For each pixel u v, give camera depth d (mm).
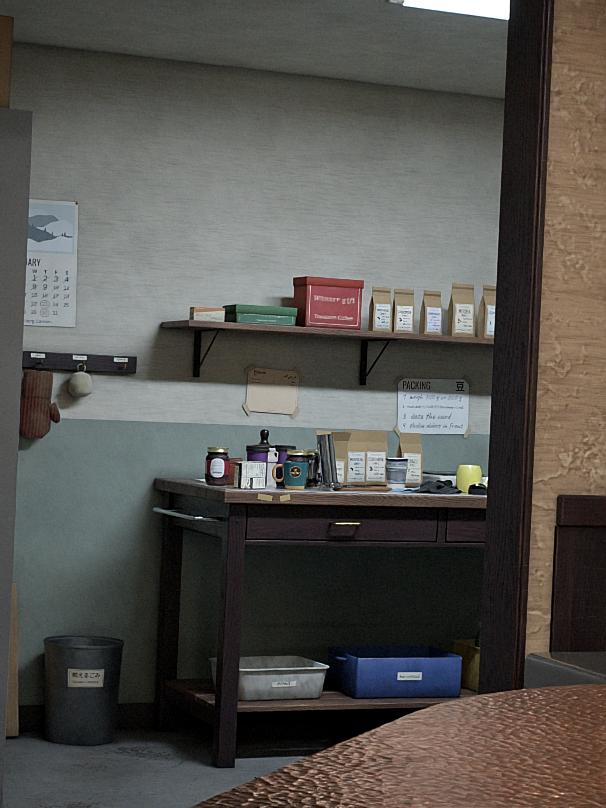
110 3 5640
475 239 7023
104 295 6475
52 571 6422
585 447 3189
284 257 6729
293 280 6581
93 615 6480
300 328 6421
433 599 6983
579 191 3175
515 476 3162
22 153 3927
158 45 6287
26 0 5651
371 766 876
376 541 6114
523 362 3152
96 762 5912
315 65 6532
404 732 971
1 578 3927
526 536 3135
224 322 6315
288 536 5979
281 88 6712
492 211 7048
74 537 6449
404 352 6919
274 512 5959
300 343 6759
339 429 6823
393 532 6121
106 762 5919
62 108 6405
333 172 6796
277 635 6745
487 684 3225
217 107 6620
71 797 5389
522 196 3179
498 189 7056
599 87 3186
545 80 3133
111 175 6476
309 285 6484
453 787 837
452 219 6984
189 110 6580
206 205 6611
